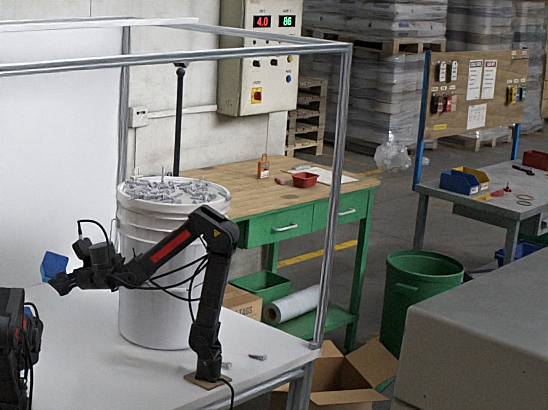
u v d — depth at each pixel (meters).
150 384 2.248
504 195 4.166
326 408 3.365
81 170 2.910
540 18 9.820
